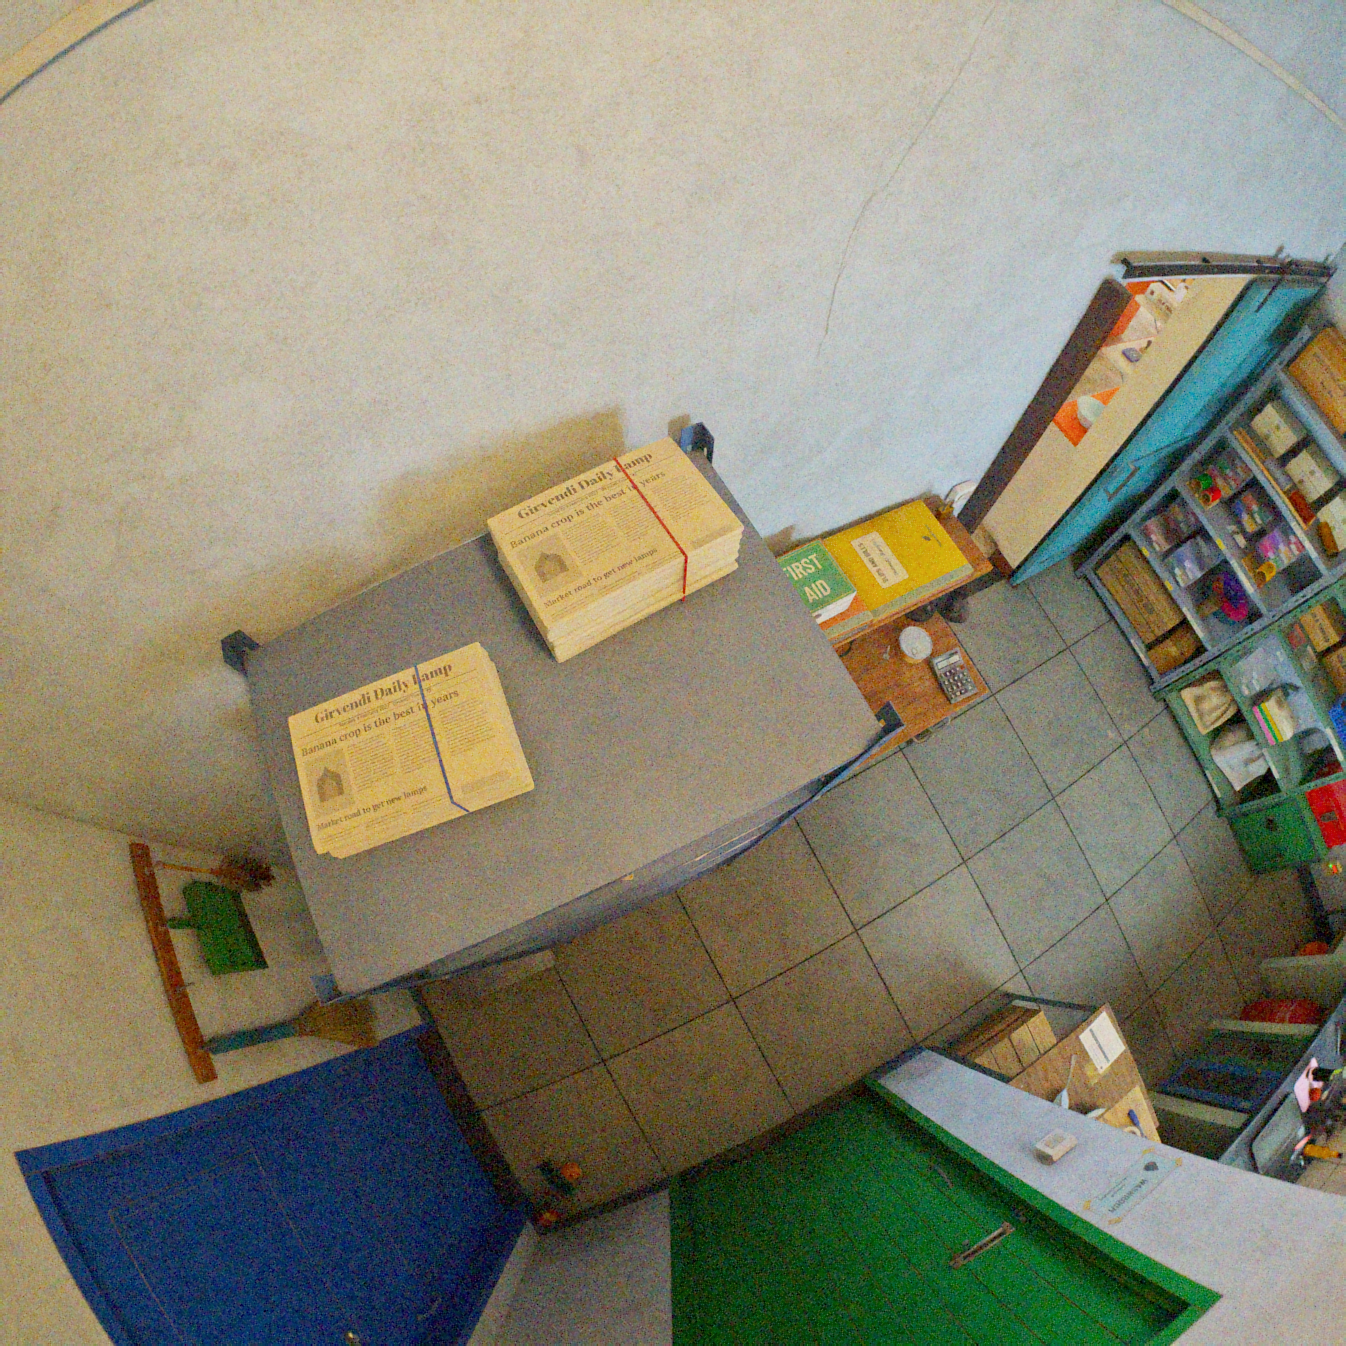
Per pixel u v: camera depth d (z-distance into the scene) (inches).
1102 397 99.53
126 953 38.16
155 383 18.34
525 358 28.20
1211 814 107.54
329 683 33.94
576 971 98.65
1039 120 23.26
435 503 34.22
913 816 108.03
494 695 30.58
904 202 27.49
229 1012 47.93
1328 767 85.37
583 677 34.28
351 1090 66.76
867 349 38.92
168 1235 27.09
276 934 63.90
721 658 34.76
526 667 34.42
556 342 28.18
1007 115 22.70
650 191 22.32
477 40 13.32
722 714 33.70
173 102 9.79
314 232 17.22
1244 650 89.21
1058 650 119.60
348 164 15.53
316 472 27.58
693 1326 45.29
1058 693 116.36
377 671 34.22
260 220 15.55
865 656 86.00
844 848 106.13
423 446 30.01
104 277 13.37
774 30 16.27
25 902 29.24
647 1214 75.16
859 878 104.38
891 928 101.43
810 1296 44.73
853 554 62.00
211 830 53.96
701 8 14.68
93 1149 23.54
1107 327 42.98
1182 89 20.70
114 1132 26.33
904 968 99.05
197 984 45.49
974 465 64.69
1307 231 40.16
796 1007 97.01
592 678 34.26
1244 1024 82.74
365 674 34.15
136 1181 28.02
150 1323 18.88
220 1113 38.37
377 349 23.50
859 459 52.56
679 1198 77.27
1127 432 79.67
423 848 31.00
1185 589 101.15
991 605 122.65
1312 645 79.61
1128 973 97.14
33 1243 13.74
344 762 29.22
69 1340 10.30
